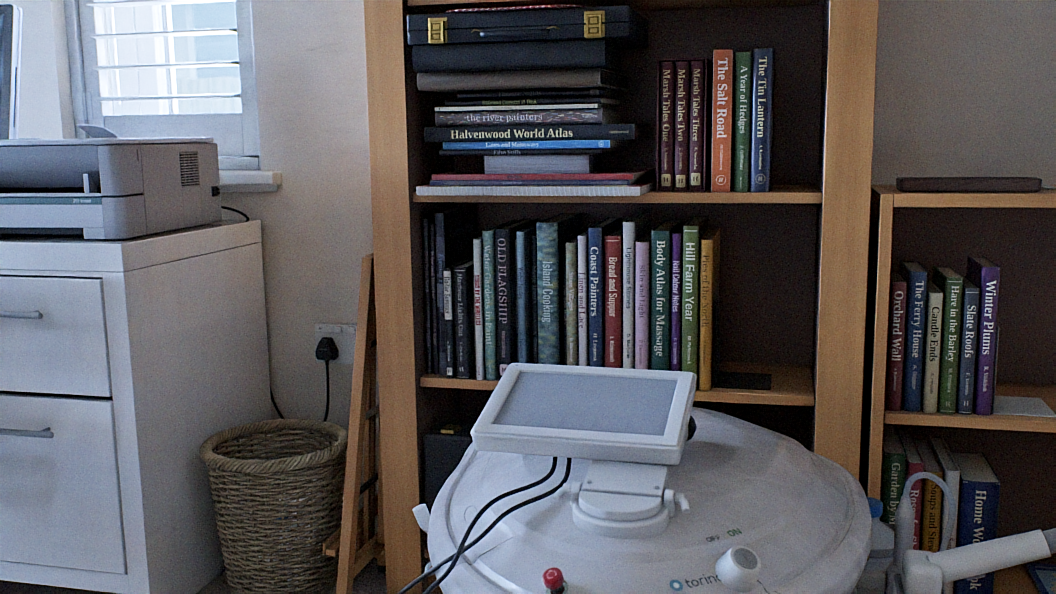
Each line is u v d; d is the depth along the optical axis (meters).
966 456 1.817
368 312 1.908
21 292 1.809
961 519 1.701
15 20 2.065
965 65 1.834
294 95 2.170
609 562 1.064
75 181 1.807
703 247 1.739
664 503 1.113
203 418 2.013
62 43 2.322
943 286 1.665
